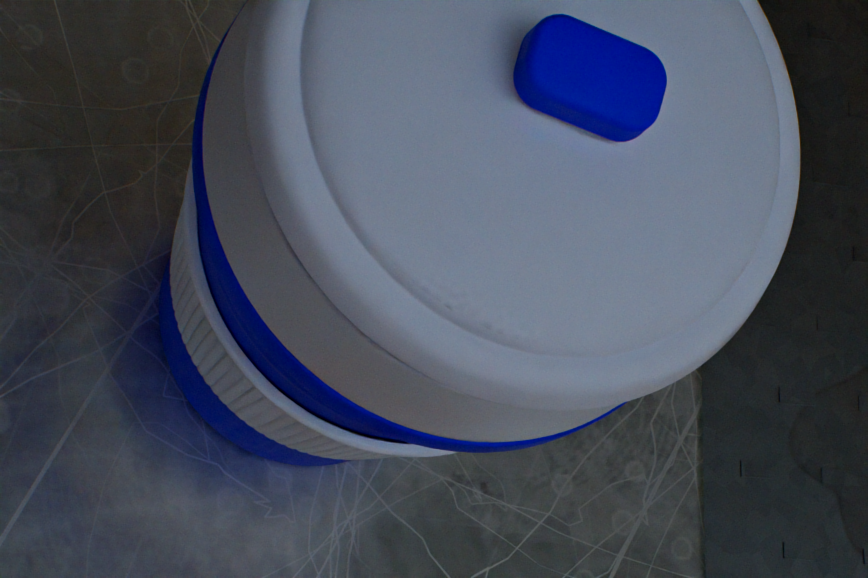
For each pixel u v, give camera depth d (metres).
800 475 1.380
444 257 0.301
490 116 0.304
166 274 0.410
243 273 0.323
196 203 0.332
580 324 0.308
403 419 0.330
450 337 0.303
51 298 0.408
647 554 0.449
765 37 0.333
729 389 1.370
